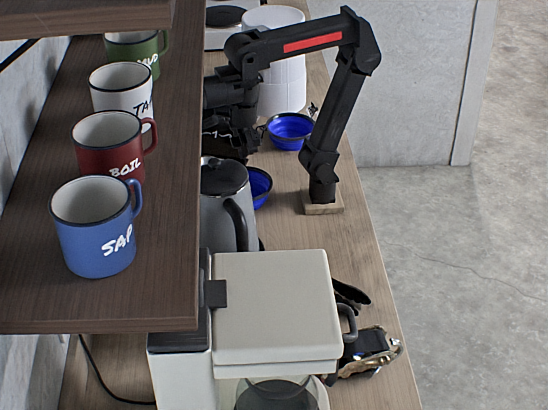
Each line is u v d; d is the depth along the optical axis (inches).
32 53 38.41
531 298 102.12
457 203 120.72
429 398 87.92
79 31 19.56
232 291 36.60
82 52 46.47
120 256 28.73
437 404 87.12
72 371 42.96
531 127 141.77
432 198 121.80
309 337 34.11
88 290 28.42
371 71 54.10
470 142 126.73
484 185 125.04
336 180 59.75
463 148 127.49
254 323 34.83
